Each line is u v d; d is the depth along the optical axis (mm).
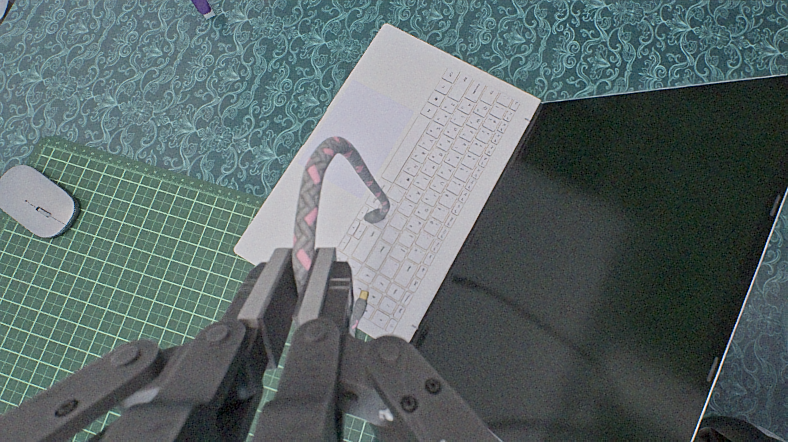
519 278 305
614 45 419
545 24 426
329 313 92
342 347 81
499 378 272
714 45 416
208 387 66
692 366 200
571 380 238
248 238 371
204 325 367
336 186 381
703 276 218
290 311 110
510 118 394
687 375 200
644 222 258
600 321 244
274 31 432
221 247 381
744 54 414
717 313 204
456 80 405
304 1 439
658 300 227
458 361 305
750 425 328
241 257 379
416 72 407
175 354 79
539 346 264
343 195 379
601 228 278
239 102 416
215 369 70
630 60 415
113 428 54
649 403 205
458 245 367
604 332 239
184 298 372
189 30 435
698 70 411
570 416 228
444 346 323
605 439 210
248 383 82
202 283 375
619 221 271
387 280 361
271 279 99
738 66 411
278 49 427
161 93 420
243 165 401
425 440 58
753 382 349
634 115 310
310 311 87
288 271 108
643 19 425
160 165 403
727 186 234
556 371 247
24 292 377
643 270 242
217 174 400
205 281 375
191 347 75
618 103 328
